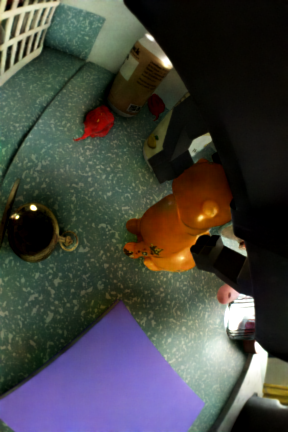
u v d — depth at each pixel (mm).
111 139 207
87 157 176
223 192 75
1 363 65
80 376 93
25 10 56
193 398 137
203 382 166
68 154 162
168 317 172
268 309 53
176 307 183
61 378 84
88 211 158
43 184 137
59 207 141
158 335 157
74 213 148
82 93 204
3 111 122
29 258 104
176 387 133
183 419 117
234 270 82
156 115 286
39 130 148
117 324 128
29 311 98
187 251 131
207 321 207
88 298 131
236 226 51
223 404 170
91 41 200
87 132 171
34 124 150
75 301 124
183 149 74
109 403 93
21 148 131
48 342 98
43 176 139
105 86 243
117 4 148
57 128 162
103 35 209
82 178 164
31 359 83
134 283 162
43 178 138
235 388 195
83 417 75
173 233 113
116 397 99
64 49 205
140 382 116
